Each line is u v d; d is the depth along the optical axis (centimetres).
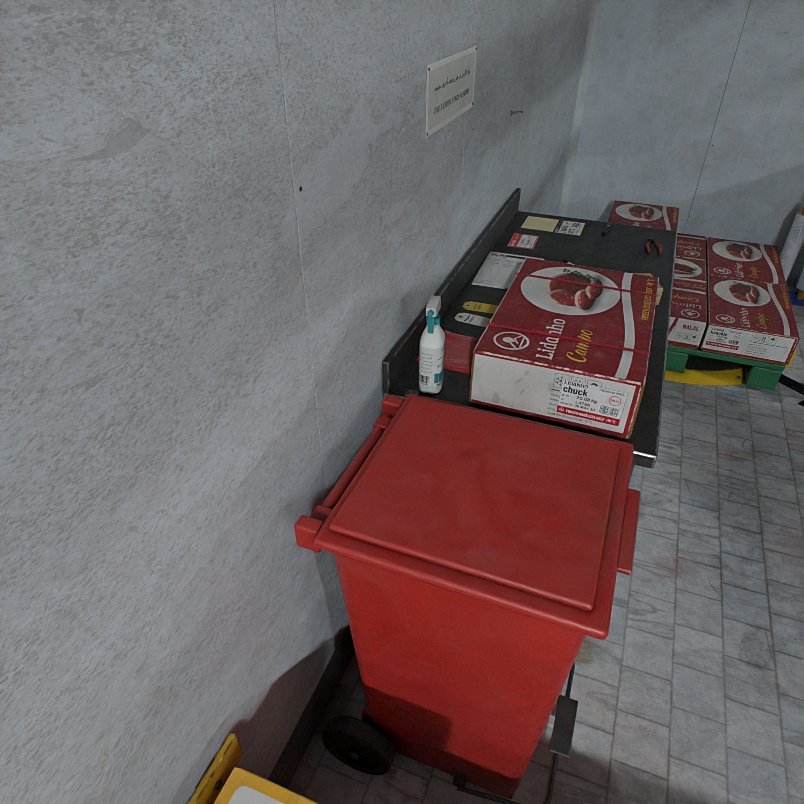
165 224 74.7
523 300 168.6
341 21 102.5
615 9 361.5
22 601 67.1
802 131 361.4
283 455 118.1
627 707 180.8
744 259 359.8
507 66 211.0
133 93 65.9
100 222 65.6
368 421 159.2
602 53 376.1
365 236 131.3
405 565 107.7
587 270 184.3
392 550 110.4
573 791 162.7
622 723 177.0
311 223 108.2
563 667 111.5
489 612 108.5
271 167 92.9
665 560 224.3
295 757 163.8
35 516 66.2
